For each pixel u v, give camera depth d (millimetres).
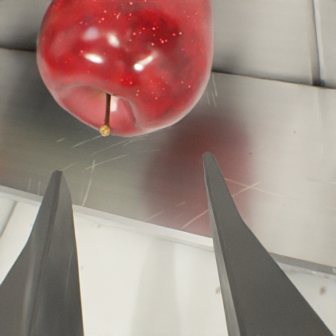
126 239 303
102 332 281
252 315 125
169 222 277
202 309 274
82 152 311
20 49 369
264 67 297
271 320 123
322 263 247
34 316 131
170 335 271
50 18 215
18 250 317
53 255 149
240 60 298
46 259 144
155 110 219
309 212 260
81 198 297
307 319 122
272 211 266
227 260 137
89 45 203
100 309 287
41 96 339
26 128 330
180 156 293
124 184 294
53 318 143
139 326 278
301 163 273
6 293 136
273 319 123
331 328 252
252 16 262
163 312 278
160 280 286
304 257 251
